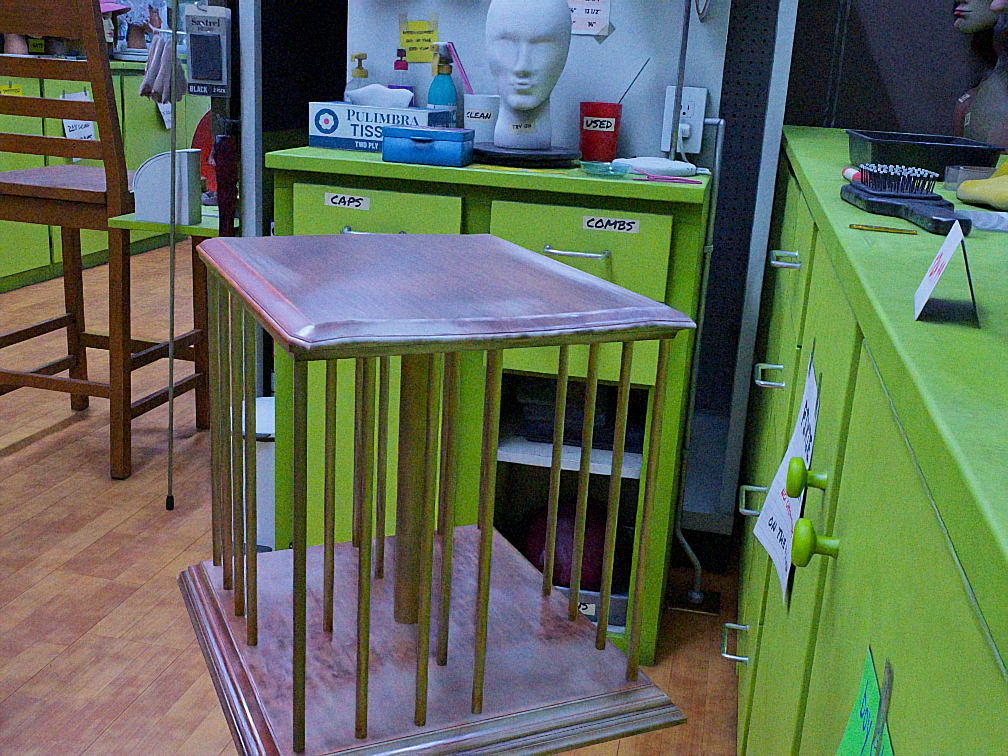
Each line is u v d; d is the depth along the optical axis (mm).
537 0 1742
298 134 2543
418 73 2086
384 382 886
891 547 497
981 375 429
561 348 863
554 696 776
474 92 2073
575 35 2006
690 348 1943
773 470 1456
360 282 734
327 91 2687
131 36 5344
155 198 2301
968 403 390
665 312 711
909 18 2537
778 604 1108
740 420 2179
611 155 1983
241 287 726
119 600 2049
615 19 1983
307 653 812
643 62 1992
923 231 846
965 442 347
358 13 2081
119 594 2071
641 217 1708
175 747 1632
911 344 474
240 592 853
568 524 2013
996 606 270
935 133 2589
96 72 2336
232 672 795
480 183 1736
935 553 403
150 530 2349
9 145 2470
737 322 2807
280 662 798
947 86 2557
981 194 1031
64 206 2500
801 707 817
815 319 1062
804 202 1462
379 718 738
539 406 1999
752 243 2083
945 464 347
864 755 491
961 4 2370
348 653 816
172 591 2095
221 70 2150
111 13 5060
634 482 2227
